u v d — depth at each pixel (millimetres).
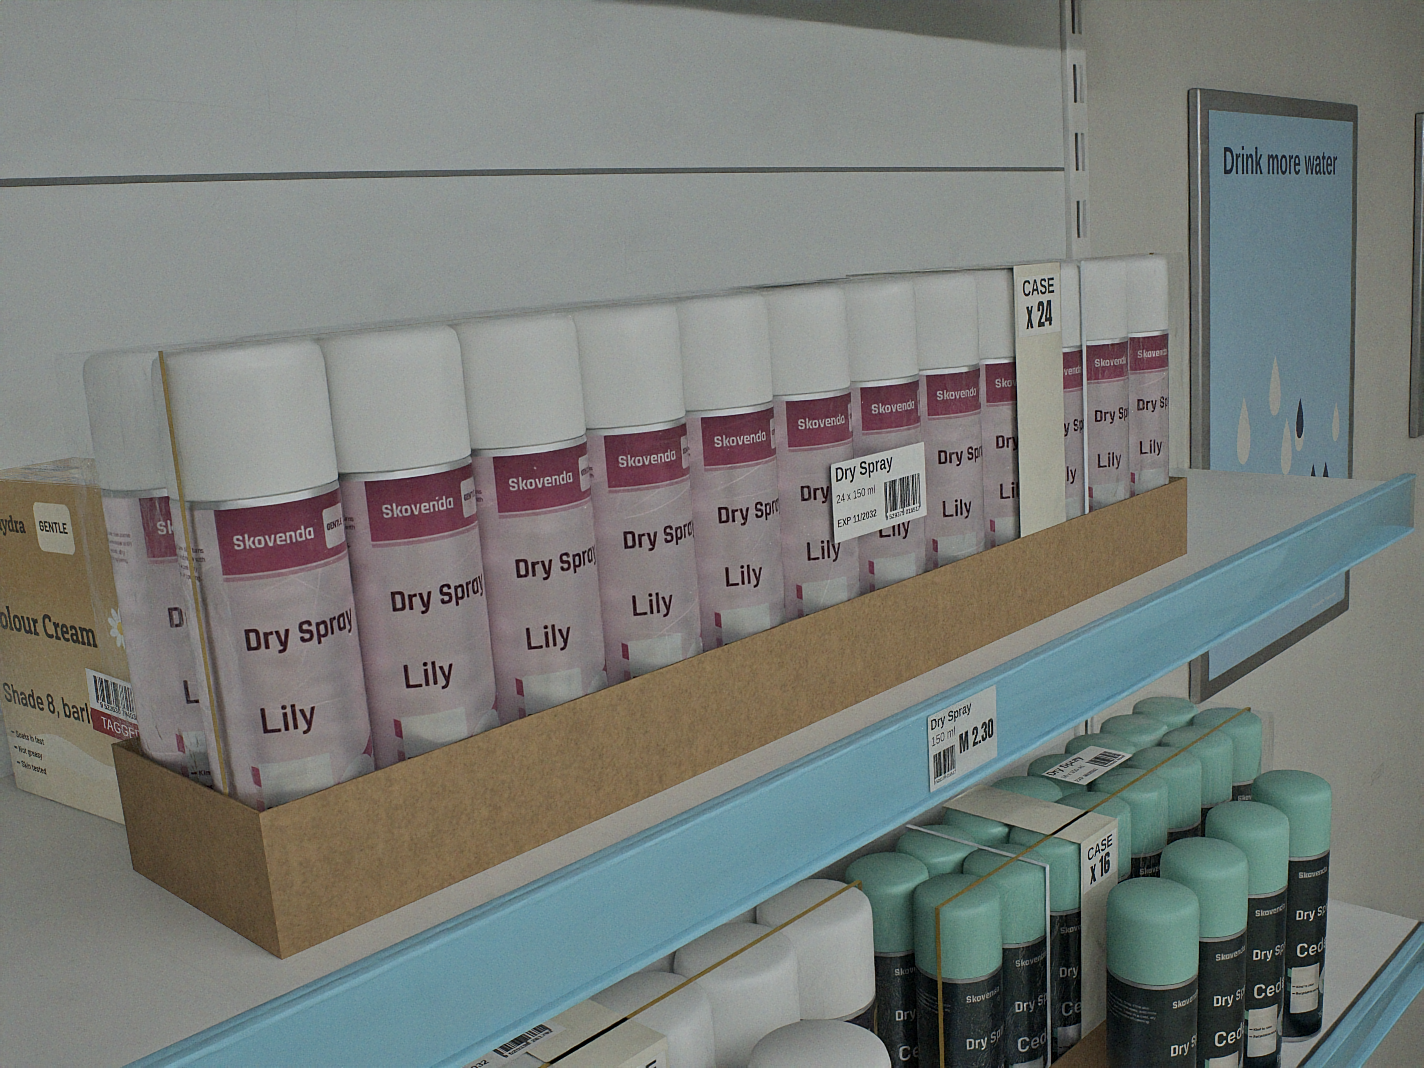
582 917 397
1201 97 1262
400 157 620
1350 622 1710
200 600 358
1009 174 974
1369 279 1651
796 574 521
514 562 419
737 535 485
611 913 405
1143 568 706
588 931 399
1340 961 900
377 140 611
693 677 468
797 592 522
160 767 394
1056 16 1000
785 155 804
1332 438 1574
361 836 378
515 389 409
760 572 491
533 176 675
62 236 517
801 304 500
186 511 353
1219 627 694
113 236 531
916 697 540
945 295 564
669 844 420
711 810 429
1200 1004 717
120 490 383
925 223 908
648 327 441
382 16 606
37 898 410
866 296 531
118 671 444
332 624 368
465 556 398
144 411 376
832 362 510
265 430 348
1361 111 1587
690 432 478
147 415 376
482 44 646
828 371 509
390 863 385
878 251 875
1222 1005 715
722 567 486
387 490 382
